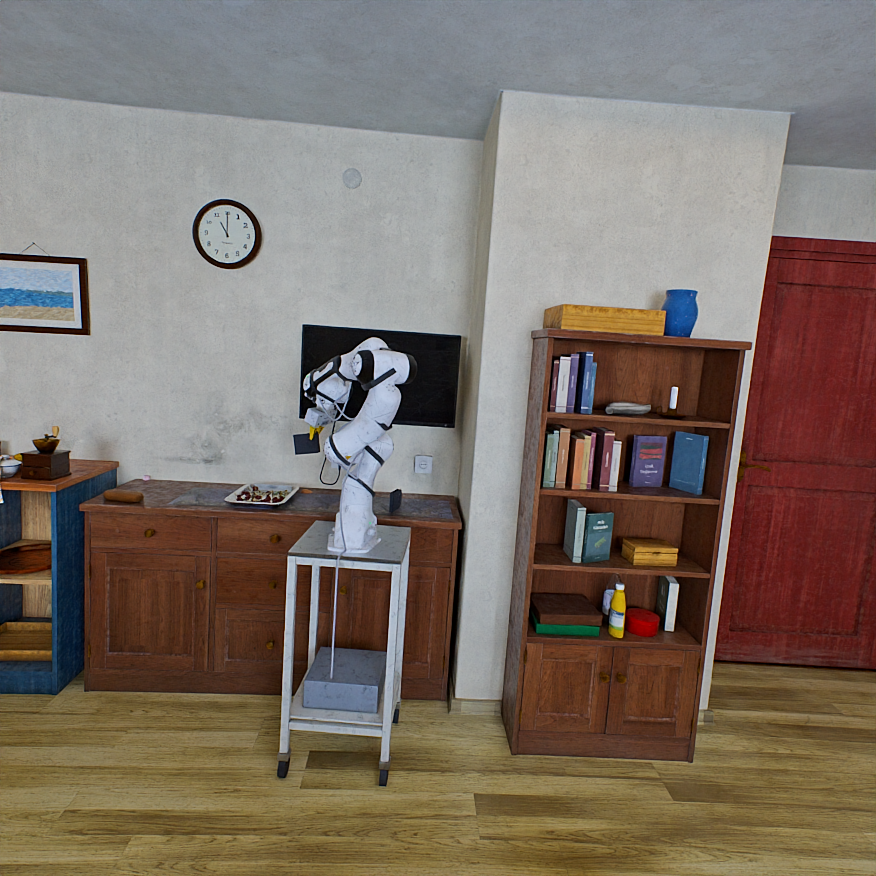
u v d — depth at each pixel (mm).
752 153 2284
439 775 2152
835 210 2855
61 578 2451
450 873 1762
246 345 2809
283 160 2709
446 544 2504
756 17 1684
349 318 2815
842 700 2865
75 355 2783
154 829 1852
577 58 1951
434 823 1937
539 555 2291
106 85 2450
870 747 2523
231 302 2780
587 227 2292
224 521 2446
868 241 2882
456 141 2731
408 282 2806
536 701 2260
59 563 2429
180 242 2734
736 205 2308
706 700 2584
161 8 1843
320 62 2097
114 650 2506
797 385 2963
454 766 2203
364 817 1942
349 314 2812
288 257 2765
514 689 2295
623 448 2407
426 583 2531
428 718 2475
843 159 2713
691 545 2380
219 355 2810
